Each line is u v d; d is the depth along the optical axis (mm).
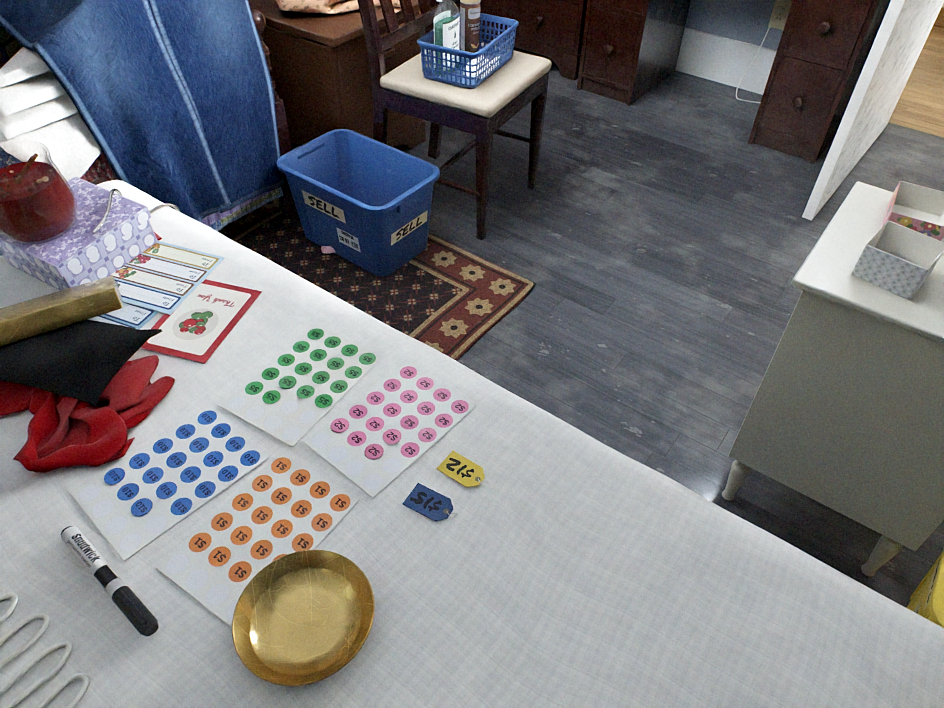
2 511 637
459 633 564
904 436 1196
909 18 2079
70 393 706
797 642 563
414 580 595
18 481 660
